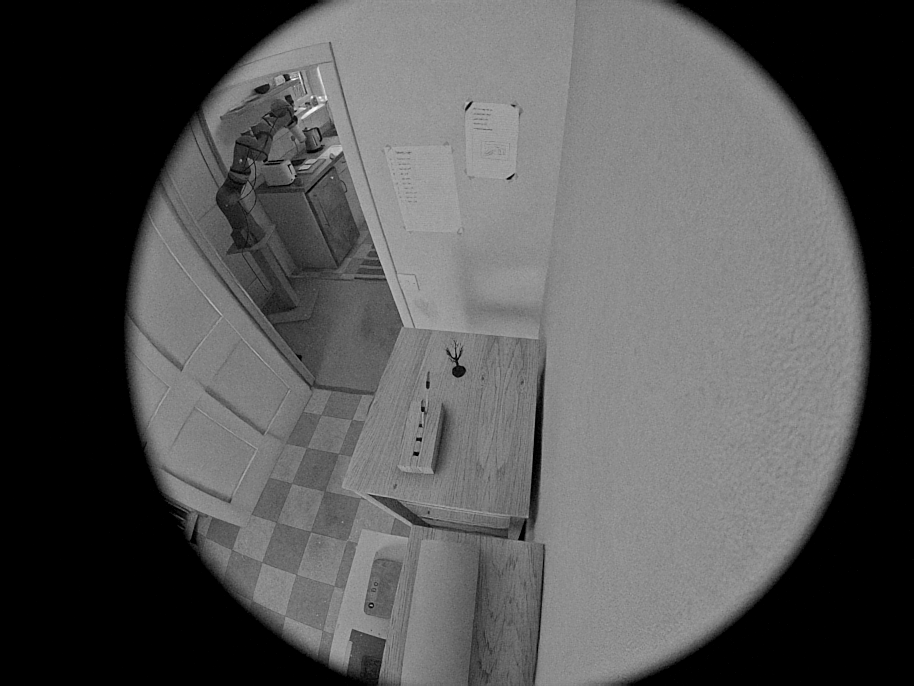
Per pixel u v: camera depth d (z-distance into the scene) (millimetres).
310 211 2782
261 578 1607
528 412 732
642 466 136
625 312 184
